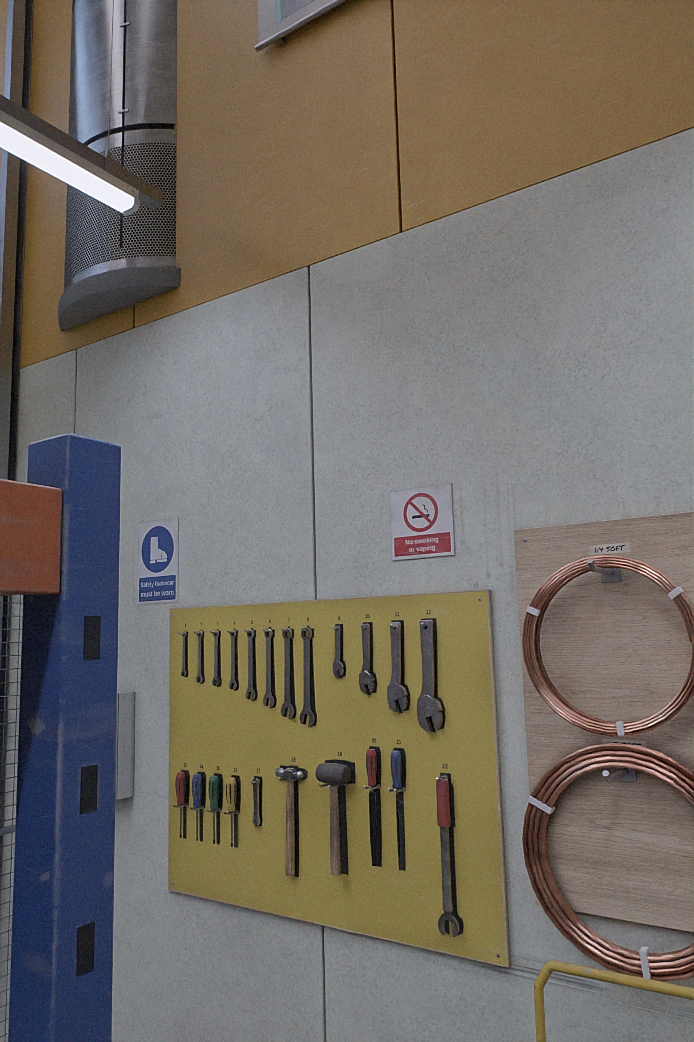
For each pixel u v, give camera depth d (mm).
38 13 3653
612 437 1919
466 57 2280
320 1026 2207
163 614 2747
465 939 1974
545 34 2142
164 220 2930
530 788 1922
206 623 2599
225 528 2622
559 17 2123
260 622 2467
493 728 1992
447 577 2134
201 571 2664
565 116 2082
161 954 2580
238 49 2842
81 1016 377
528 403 2054
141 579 2826
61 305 3084
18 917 387
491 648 2020
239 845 2419
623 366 1922
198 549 2683
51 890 375
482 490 2102
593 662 1868
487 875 1959
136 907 2668
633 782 1788
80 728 394
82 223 3039
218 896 2445
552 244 2063
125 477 2942
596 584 1883
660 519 1816
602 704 1845
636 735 1795
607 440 1925
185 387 2808
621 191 1973
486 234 2179
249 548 2551
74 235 3080
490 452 2101
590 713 1859
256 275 2668
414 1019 2050
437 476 2185
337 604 2307
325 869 2232
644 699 1793
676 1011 1705
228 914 2438
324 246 2510
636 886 1760
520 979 1905
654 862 1745
